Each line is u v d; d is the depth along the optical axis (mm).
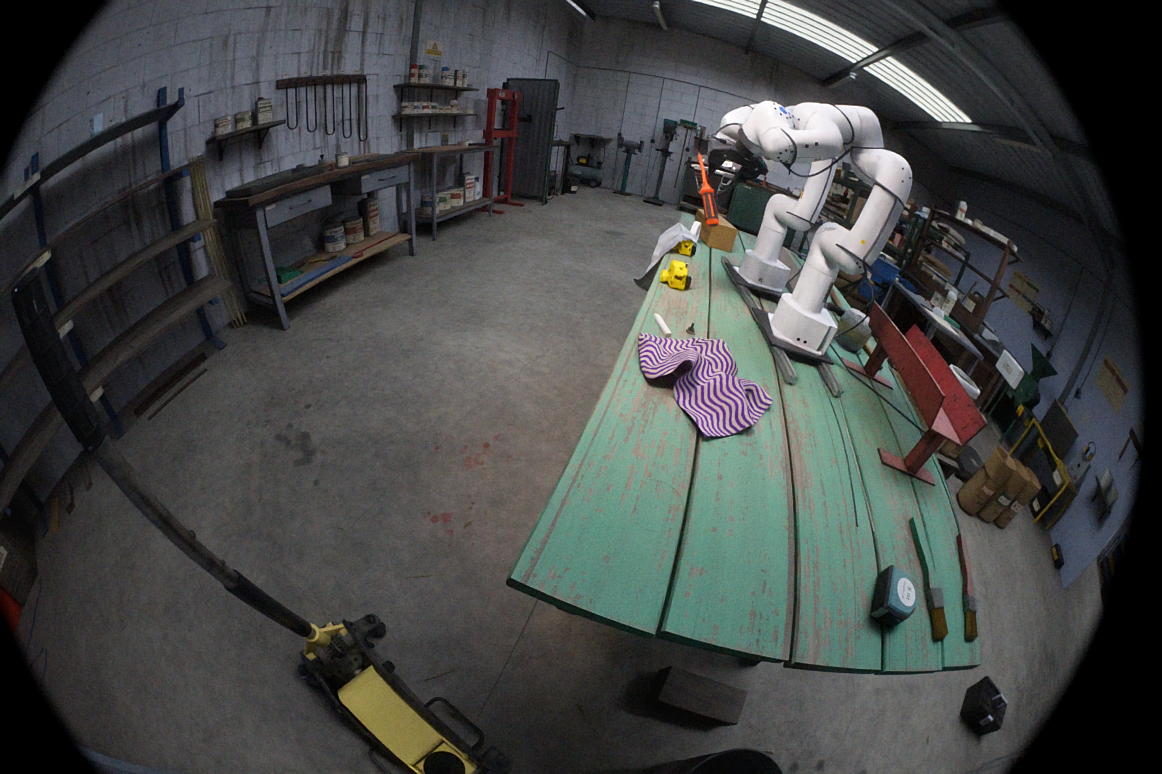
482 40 2842
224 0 542
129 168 723
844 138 431
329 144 2061
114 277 750
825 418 563
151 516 243
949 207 3437
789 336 704
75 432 134
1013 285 2003
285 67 1328
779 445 498
